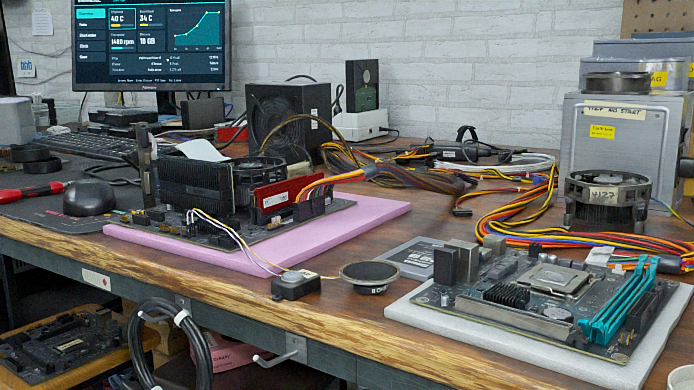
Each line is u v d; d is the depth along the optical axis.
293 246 0.644
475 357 0.436
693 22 1.056
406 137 1.429
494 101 1.315
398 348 0.465
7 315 2.015
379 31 1.447
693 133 0.838
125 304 1.889
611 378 0.393
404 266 0.594
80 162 1.182
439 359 0.445
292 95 1.078
